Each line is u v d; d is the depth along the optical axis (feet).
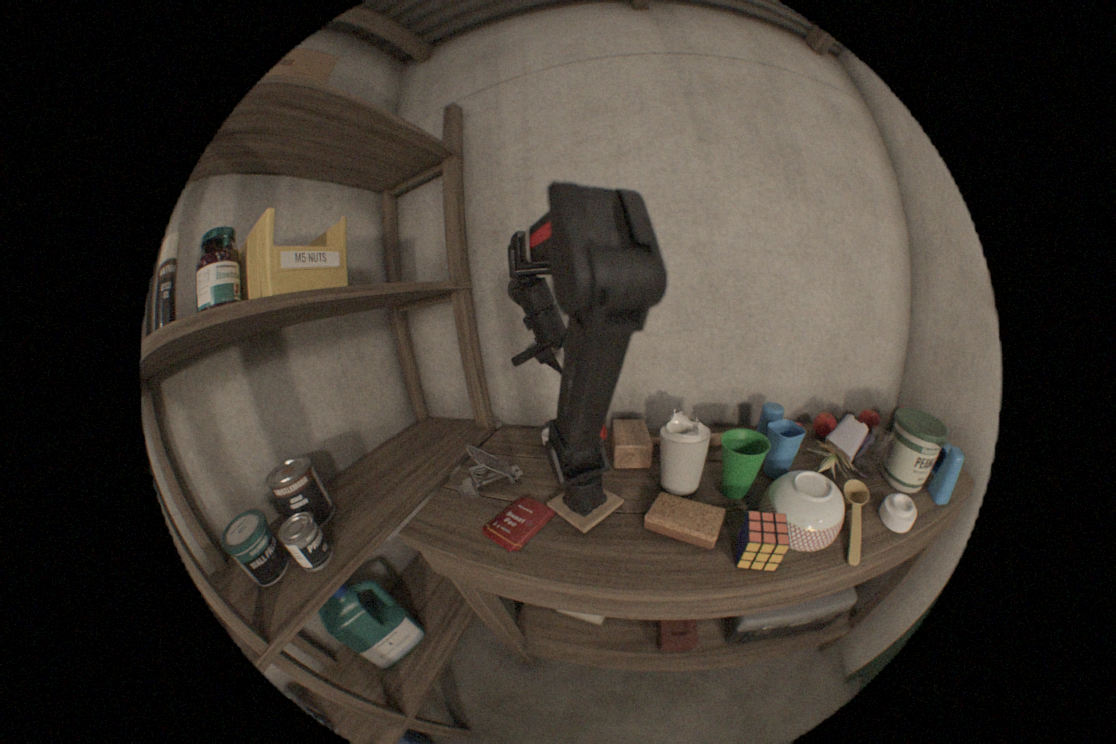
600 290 0.664
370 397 2.078
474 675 1.730
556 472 1.218
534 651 1.728
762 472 1.357
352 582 1.454
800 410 1.792
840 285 1.403
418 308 2.366
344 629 0.822
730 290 1.698
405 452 1.971
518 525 1.242
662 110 1.347
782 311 1.627
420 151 1.455
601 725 1.135
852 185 1.064
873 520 0.686
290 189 1.003
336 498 1.320
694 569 0.873
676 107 1.308
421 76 1.502
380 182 1.696
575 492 1.230
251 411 0.968
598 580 0.907
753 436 1.246
